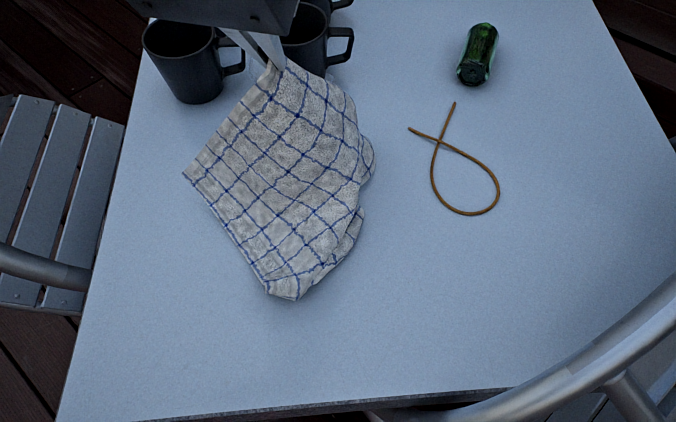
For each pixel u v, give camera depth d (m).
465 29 0.768
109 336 0.511
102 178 0.948
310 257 0.519
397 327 0.511
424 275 0.543
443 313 0.519
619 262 0.549
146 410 0.472
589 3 0.796
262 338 0.507
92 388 0.484
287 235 0.551
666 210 0.585
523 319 0.515
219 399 0.476
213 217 0.587
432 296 0.529
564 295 0.529
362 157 0.583
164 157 0.637
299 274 0.506
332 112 0.498
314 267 0.513
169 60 0.608
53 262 0.554
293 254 0.533
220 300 0.530
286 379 0.484
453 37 0.759
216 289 0.537
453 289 0.533
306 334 0.508
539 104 0.680
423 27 0.772
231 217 0.572
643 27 1.789
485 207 0.590
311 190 0.537
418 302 0.526
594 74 0.710
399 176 0.617
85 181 0.926
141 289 0.538
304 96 0.467
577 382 0.374
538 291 0.531
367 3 0.807
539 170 0.619
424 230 0.574
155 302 0.530
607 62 0.722
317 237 0.530
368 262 0.552
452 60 0.731
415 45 0.750
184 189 0.610
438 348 0.499
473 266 0.548
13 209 0.828
